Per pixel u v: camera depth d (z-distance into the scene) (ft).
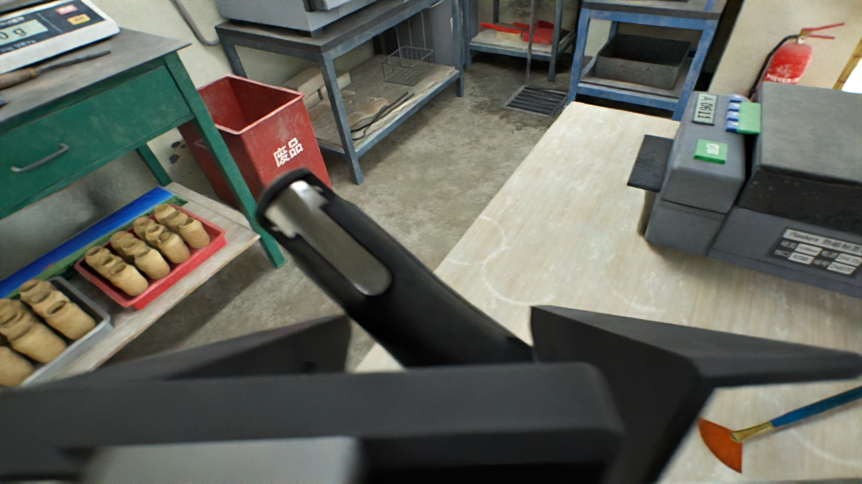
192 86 3.544
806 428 1.031
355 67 8.026
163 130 3.476
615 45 7.545
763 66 5.823
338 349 0.423
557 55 7.792
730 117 1.397
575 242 1.539
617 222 1.595
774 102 1.348
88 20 3.427
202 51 5.632
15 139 2.719
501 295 1.395
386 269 0.427
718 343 0.180
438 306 0.432
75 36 3.334
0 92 2.894
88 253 4.205
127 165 5.330
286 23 4.930
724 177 1.211
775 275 1.335
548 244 1.543
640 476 0.201
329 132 6.230
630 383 0.206
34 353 3.538
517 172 1.871
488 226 1.637
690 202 1.307
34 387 0.166
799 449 1.000
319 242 0.444
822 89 1.381
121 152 3.270
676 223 1.380
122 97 3.142
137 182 5.499
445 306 0.434
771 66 5.709
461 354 0.410
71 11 3.412
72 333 3.733
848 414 1.046
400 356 0.435
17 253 4.690
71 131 2.952
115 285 4.211
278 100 5.399
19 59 3.110
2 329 3.564
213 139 3.862
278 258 5.077
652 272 1.412
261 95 5.538
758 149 1.216
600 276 1.418
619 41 7.470
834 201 1.110
